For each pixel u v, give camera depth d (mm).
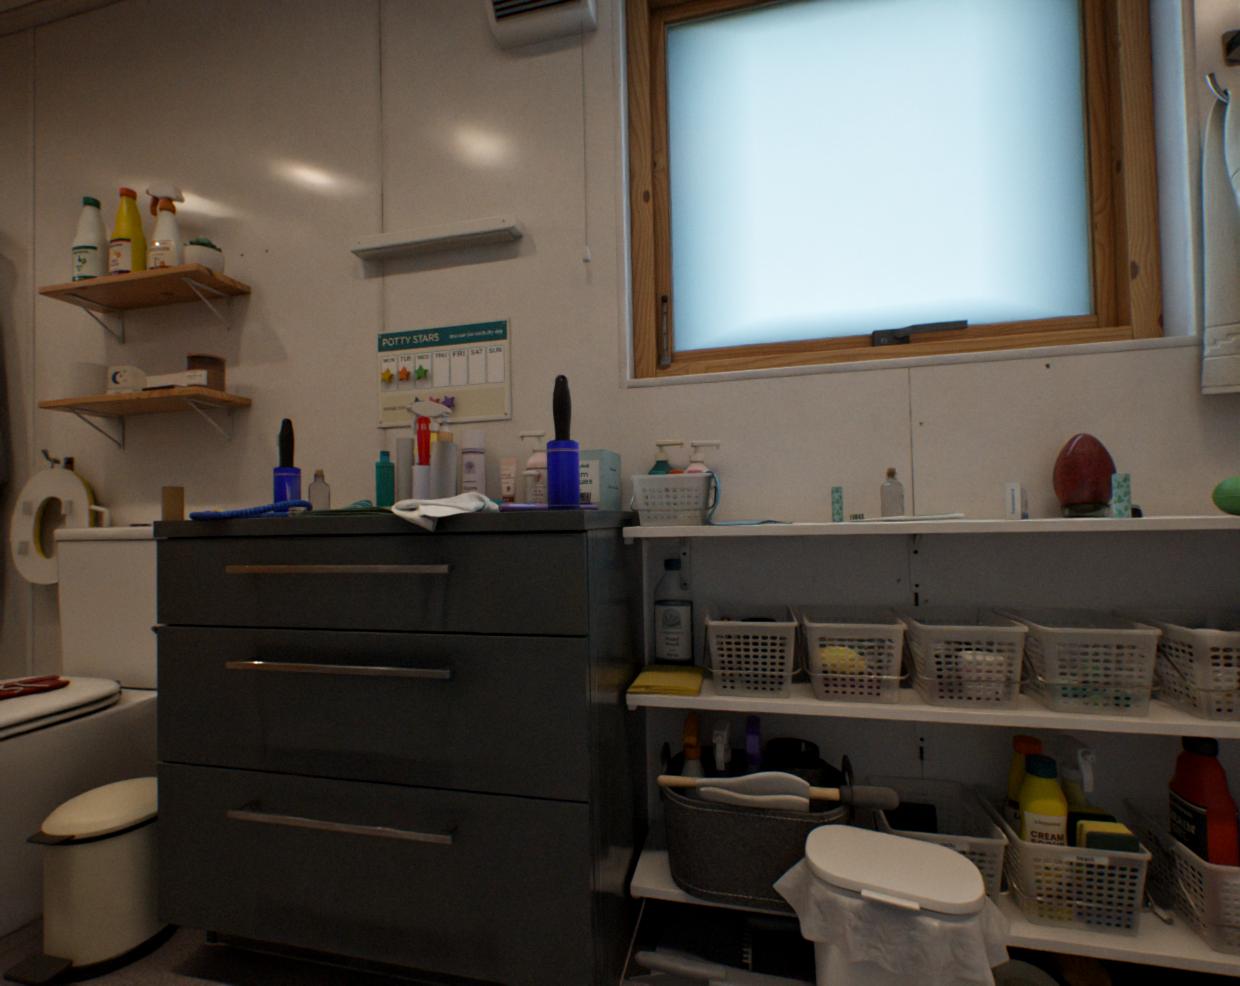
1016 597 1071
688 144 1372
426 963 858
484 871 839
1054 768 897
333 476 1421
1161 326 1093
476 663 848
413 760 869
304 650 917
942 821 1093
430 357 1360
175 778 973
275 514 1122
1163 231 1086
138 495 1564
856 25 1288
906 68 1263
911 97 1259
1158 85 1088
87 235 1493
